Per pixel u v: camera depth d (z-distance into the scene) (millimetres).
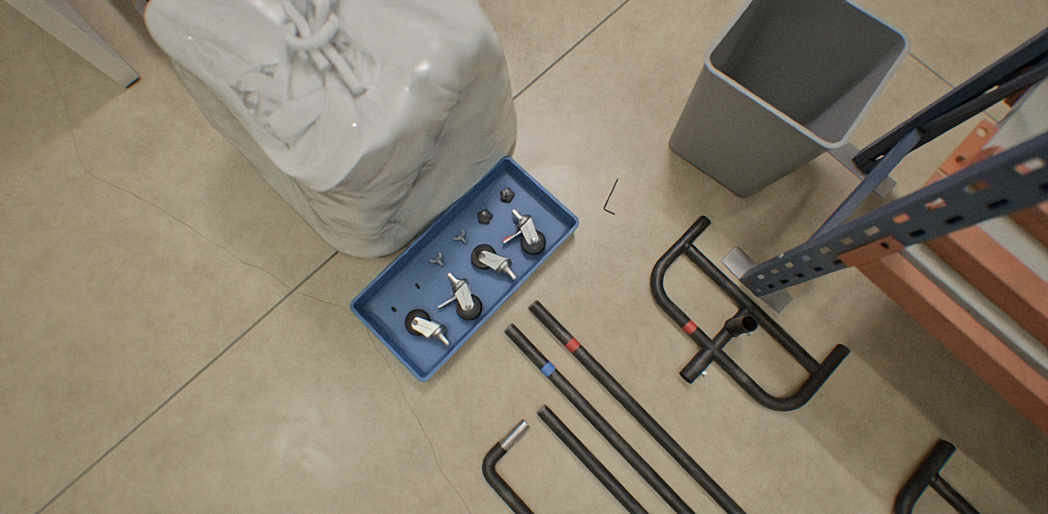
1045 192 441
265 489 905
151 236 1010
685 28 1128
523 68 1102
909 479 910
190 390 943
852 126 747
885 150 1010
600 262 1005
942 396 951
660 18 1133
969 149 669
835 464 922
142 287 987
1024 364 621
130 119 1068
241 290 987
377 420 934
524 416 938
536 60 1107
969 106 765
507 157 1006
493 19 1129
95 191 1031
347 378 951
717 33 1126
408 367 912
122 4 1132
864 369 961
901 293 664
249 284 990
